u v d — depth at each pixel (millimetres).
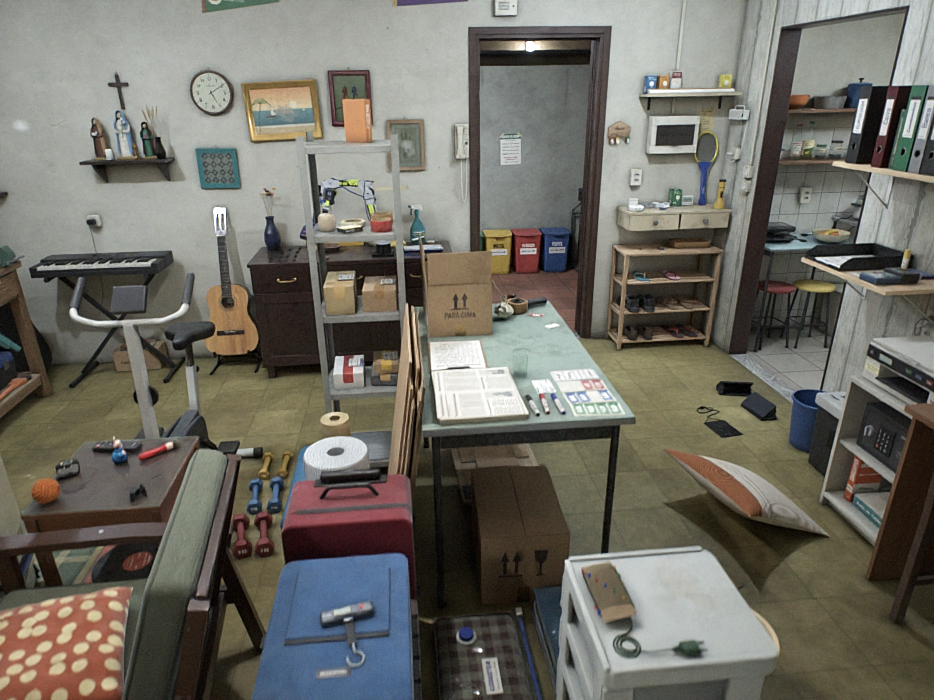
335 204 4275
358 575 1664
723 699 1340
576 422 2036
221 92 3926
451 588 2417
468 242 4465
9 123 3896
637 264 4654
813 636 2181
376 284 2876
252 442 3455
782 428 3510
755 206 4091
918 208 2793
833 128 4414
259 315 4028
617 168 4371
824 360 4370
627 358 4454
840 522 2747
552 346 2624
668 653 1312
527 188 6566
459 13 3910
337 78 3972
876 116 2689
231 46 3856
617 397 2181
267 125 4032
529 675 2052
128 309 2297
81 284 2354
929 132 2375
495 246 6420
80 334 4441
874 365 2553
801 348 4576
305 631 1494
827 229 4460
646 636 1354
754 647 1323
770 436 3432
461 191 4325
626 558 1580
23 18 3695
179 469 2173
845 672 2045
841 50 4219
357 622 1517
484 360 2491
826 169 4521
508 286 6138
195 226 4239
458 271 2628
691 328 4669
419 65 4000
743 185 4141
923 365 2313
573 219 6739
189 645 1309
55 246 4199
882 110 2681
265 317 4037
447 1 3876
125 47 3802
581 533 2705
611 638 1350
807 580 2428
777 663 2081
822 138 4433
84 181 4064
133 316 4430
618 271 4660
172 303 4422
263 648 1459
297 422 3658
